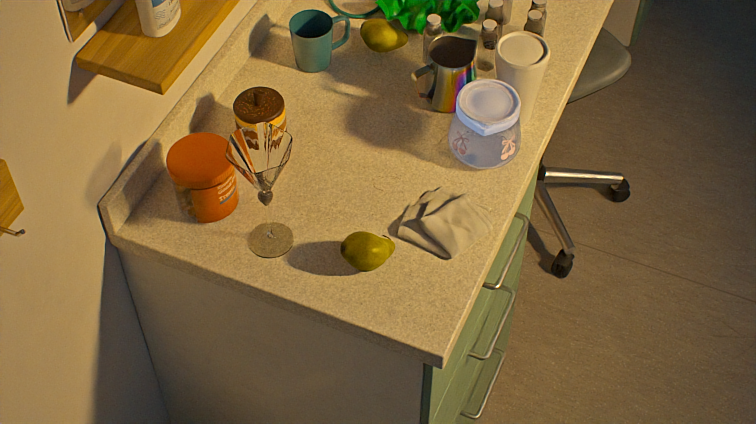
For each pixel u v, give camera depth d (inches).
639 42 131.03
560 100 74.76
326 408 73.51
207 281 67.40
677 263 109.59
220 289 67.46
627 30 123.10
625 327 104.63
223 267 65.54
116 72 57.27
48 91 56.77
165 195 69.22
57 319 65.23
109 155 64.82
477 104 68.15
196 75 72.22
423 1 80.04
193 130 72.72
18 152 55.99
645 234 112.00
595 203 114.69
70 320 66.77
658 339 103.75
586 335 104.04
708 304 106.36
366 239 63.84
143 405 81.40
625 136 120.97
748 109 123.70
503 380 100.85
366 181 69.98
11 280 59.19
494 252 66.81
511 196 69.17
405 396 67.57
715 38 131.50
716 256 110.16
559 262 106.94
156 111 68.59
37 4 53.52
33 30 53.89
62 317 65.72
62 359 67.39
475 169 70.65
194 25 59.44
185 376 79.44
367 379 68.03
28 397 64.95
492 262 67.38
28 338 62.79
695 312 105.76
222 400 79.82
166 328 74.83
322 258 65.98
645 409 98.90
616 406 99.10
